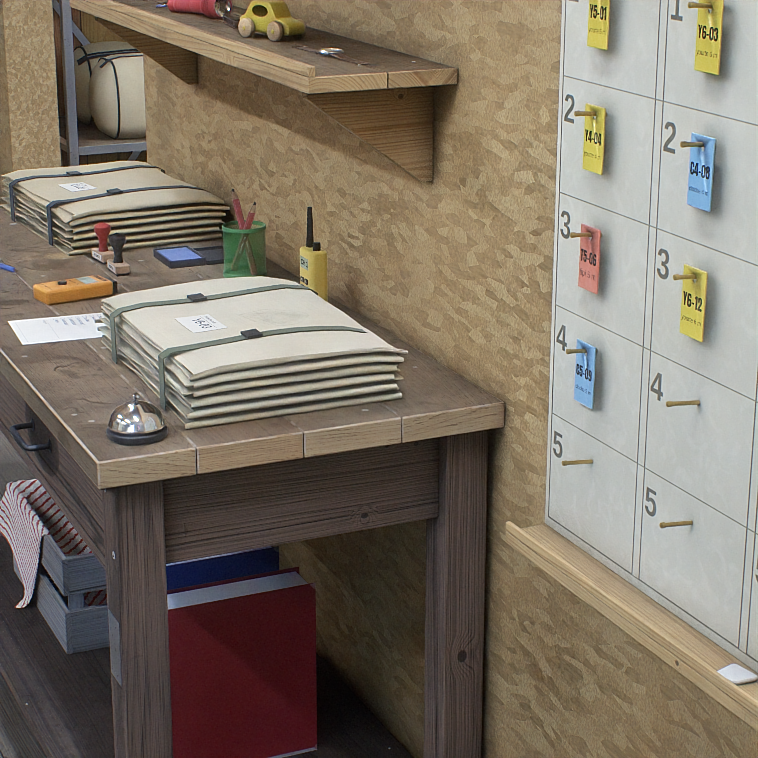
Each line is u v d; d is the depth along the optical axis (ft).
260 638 9.758
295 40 9.610
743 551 6.771
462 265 8.820
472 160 8.578
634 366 7.323
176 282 10.737
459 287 8.882
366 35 9.528
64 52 17.803
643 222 7.122
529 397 8.350
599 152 7.249
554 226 7.929
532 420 8.351
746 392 6.622
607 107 7.261
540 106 7.909
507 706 8.983
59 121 19.655
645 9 6.917
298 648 9.880
